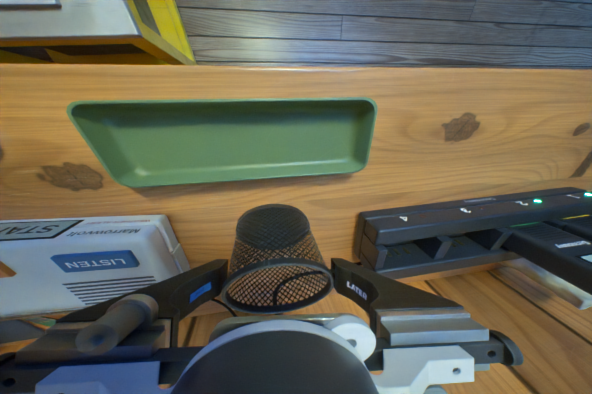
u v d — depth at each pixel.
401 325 0.077
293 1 0.629
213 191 0.188
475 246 0.247
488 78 0.167
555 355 0.259
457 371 0.066
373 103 0.141
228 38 0.656
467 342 0.074
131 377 0.057
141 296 0.075
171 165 0.164
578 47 0.860
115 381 0.056
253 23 0.645
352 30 0.697
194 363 0.050
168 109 0.137
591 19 0.802
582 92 0.190
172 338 0.077
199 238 0.220
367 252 0.231
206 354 0.050
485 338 0.076
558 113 0.199
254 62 0.706
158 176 0.162
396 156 0.198
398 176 0.214
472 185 0.241
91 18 0.289
